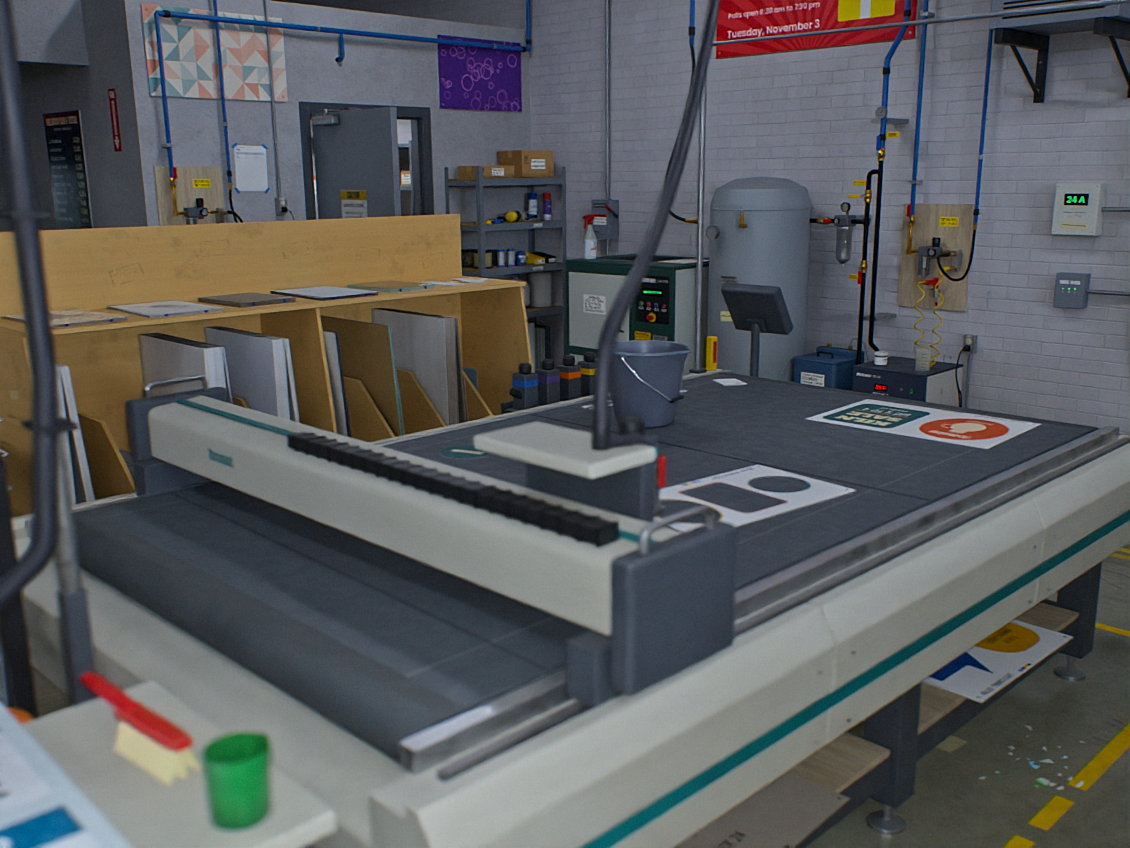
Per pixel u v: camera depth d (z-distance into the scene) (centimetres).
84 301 463.5
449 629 213.9
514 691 189.3
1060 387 590.0
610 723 184.3
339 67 718.7
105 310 463.0
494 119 817.6
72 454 414.1
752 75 694.0
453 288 539.7
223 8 657.3
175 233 486.7
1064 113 565.0
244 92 673.6
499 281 572.5
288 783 147.6
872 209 650.6
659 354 368.2
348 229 549.4
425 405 544.0
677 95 738.7
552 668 196.7
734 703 204.6
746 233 639.8
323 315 547.1
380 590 234.3
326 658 201.9
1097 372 575.1
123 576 254.6
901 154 631.8
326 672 198.1
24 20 636.7
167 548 262.3
